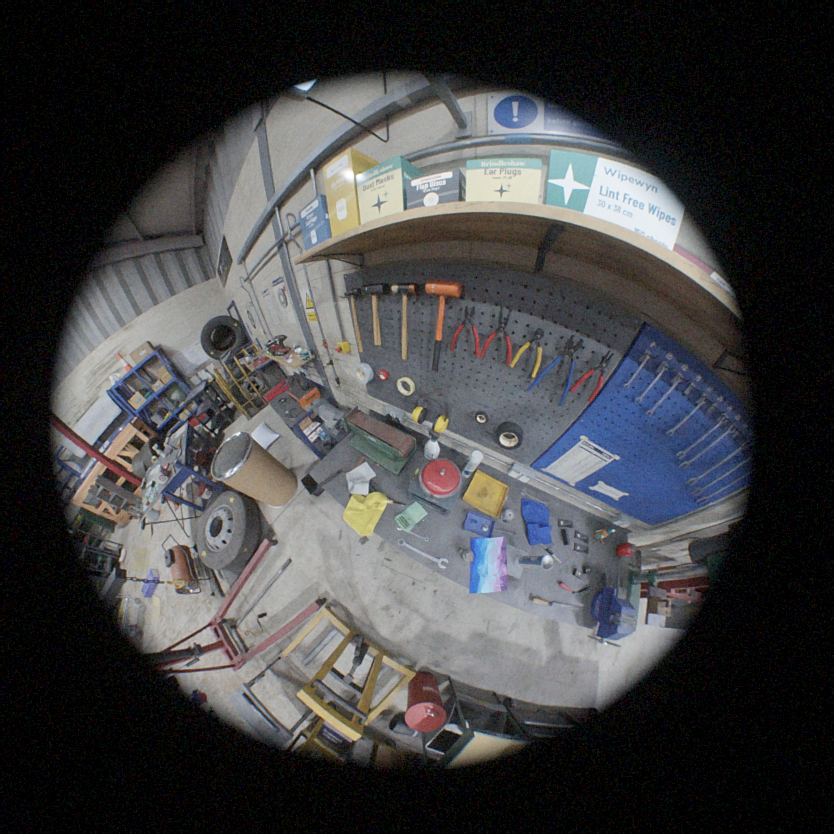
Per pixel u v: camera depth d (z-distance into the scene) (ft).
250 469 3.693
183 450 3.617
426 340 2.077
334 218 0.871
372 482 3.112
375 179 0.510
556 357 1.236
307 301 2.851
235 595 2.277
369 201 0.674
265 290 3.434
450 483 2.148
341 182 0.564
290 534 4.535
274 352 4.518
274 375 7.123
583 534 1.829
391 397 3.404
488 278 1.201
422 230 0.833
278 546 4.157
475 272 1.179
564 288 0.806
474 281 1.250
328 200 0.724
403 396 3.161
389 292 1.834
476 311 1.462
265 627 2.024
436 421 2.442
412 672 1.457
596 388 1.032
